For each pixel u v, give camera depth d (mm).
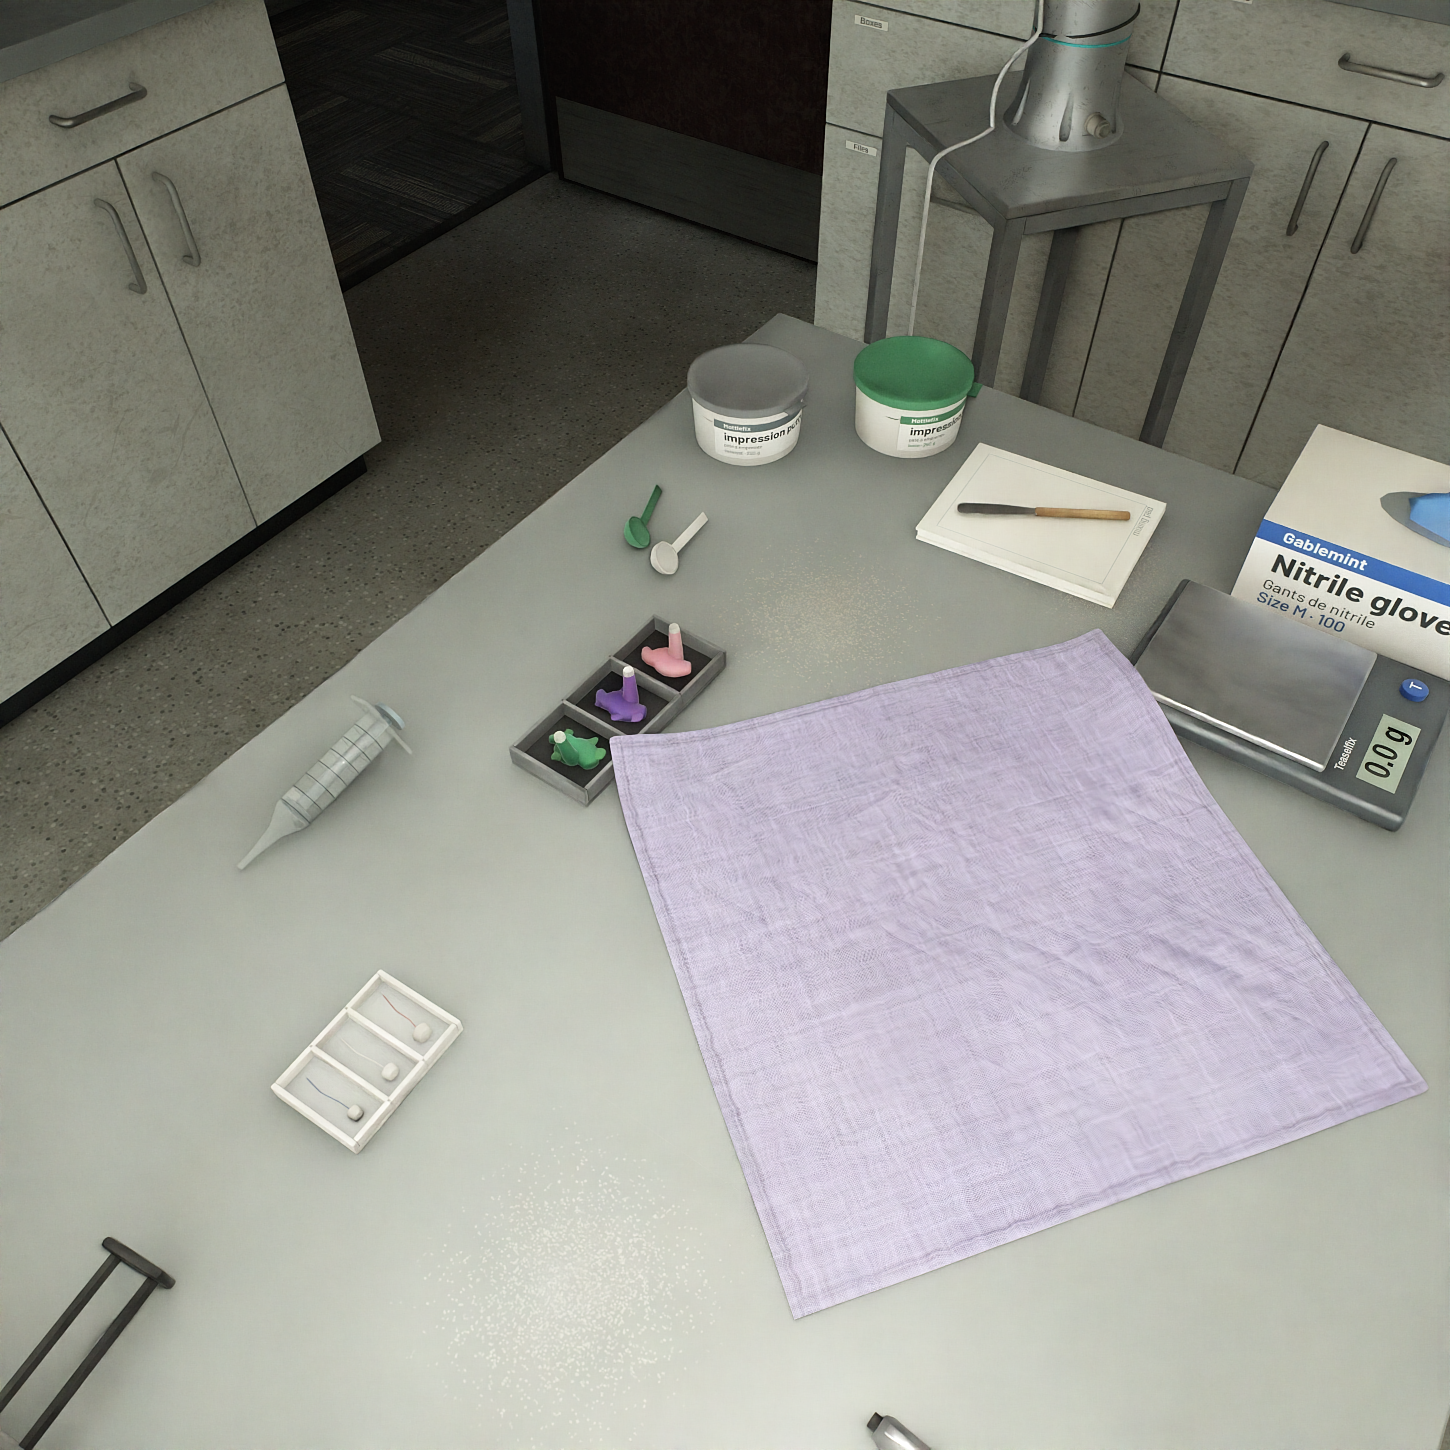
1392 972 639
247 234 1794
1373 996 630
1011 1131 582
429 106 3419
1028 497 887
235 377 1887
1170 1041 613
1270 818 706
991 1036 614
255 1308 533
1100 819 704
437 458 2345
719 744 743
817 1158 574
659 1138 582
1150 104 1655
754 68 2571
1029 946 649
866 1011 624
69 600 1813
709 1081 601
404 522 2219
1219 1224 554
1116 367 2079
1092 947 648
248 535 2143
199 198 1705
